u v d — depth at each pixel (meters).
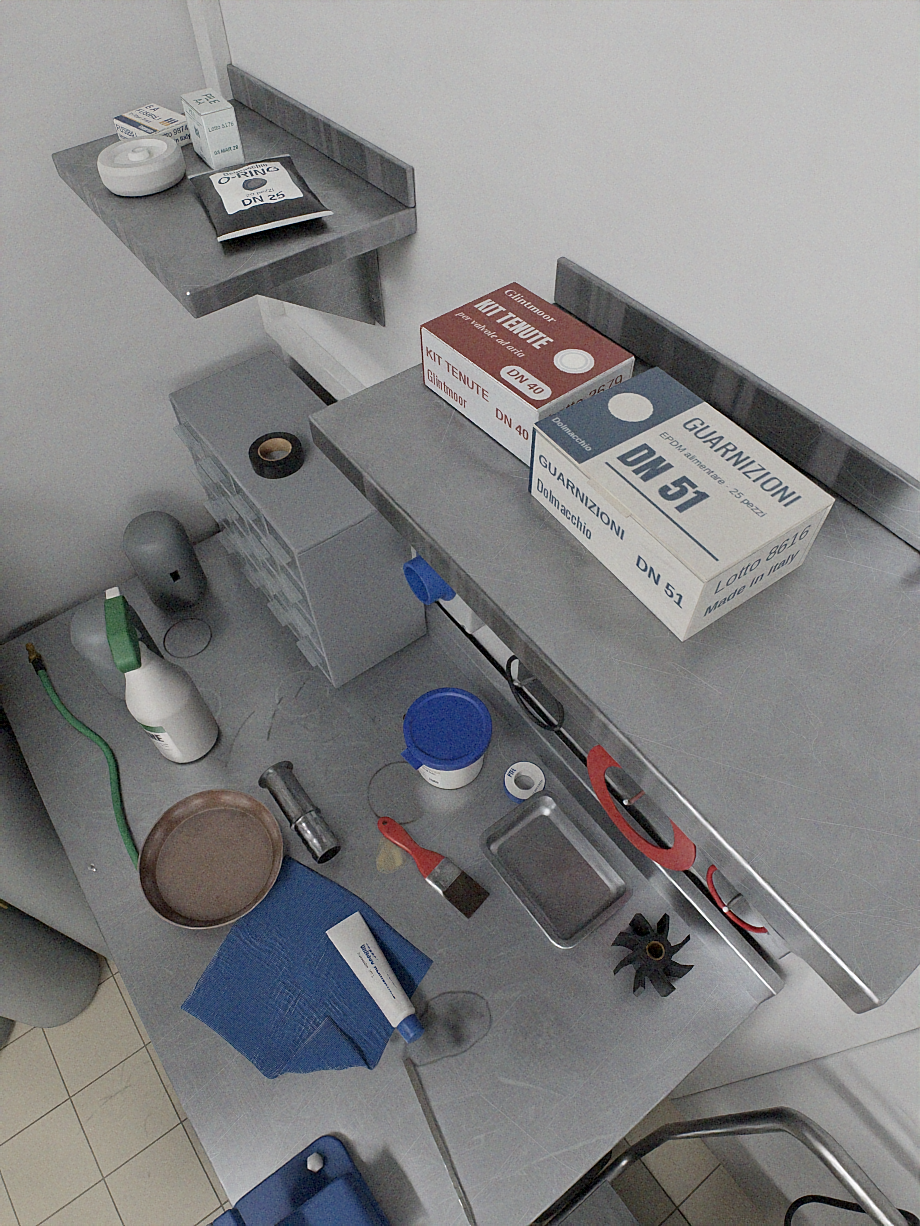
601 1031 0.822
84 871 0.937
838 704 0.359
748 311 0.436
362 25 0.587
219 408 0.997
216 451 0.947
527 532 0.428
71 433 1.028
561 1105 0.781
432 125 0.583
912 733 0.349
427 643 1.132
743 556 0.349
